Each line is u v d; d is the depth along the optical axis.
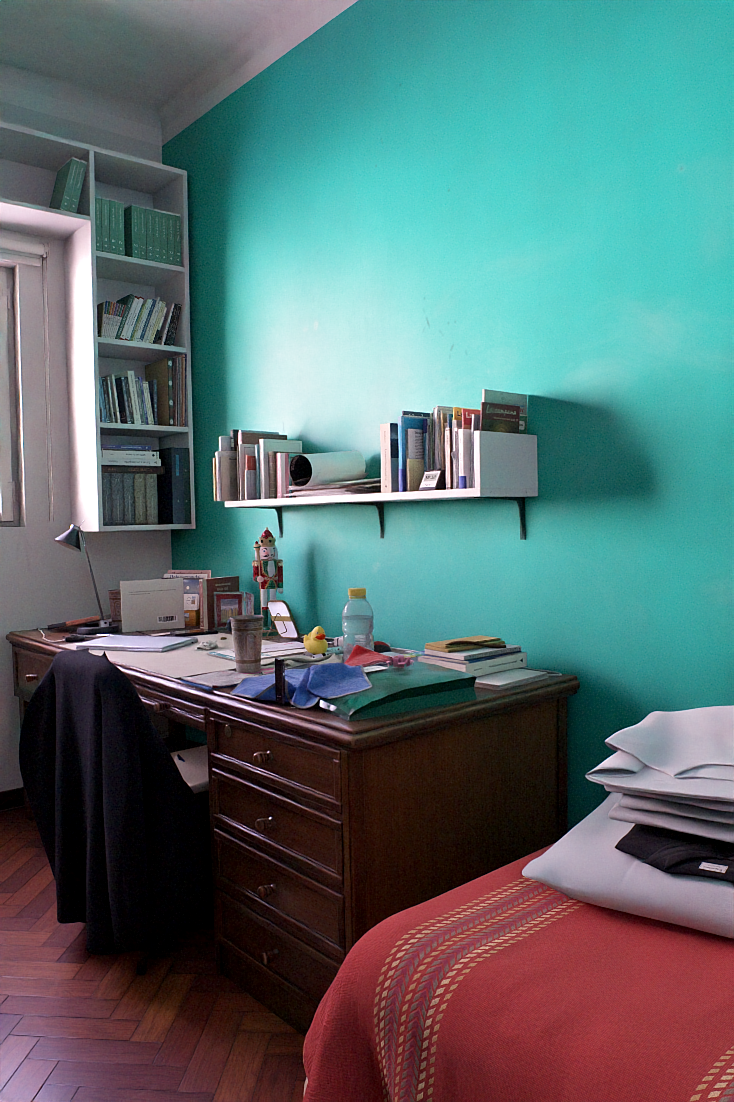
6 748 3.261
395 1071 1.078
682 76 1.816
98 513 3.210
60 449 3.385
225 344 3.308
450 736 1.809
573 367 2.078
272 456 2.759
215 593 3.086
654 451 1.920
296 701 1.791
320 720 1.680
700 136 1.793
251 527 3.221
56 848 2.162
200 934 2.256
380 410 2.630
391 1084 1.086
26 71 3.205
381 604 2.668
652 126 1.879
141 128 3.581
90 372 3.208
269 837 1.847
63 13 2.837
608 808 1.474
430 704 1.777
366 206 2.636
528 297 2.173
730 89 1.736
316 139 2.814
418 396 2.499
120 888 1.919
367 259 2.644
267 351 3.088
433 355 2.444
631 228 1.935
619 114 1.941
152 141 3.617
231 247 3.246
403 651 2.517
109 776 1.928
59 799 2.152
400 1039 1.079
